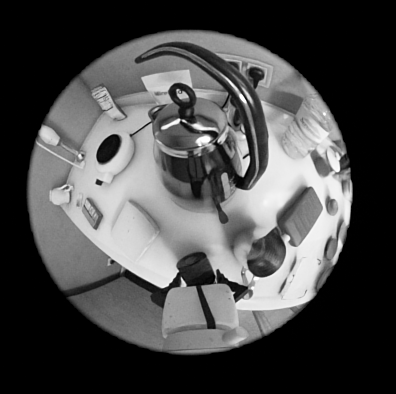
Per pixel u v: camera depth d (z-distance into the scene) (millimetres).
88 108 400
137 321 467
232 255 263
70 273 431
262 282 228
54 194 302
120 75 282
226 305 105
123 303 601
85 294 442
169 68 258
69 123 334
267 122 328
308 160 275
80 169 427
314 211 212
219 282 176
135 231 290
